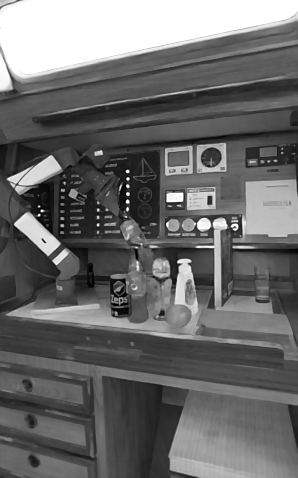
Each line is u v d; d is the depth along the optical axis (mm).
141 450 1020
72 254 1010
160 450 1152
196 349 642
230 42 721
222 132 1034
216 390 656
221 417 899
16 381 819
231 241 1006
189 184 1113
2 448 858
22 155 1117
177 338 653
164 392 1278
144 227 1154
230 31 718
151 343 674
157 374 697
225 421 881
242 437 817
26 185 846
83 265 1537
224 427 857
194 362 667
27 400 804
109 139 1083
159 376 696
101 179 951
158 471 1109
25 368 800
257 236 1030
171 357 662
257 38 703
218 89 746
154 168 1156
